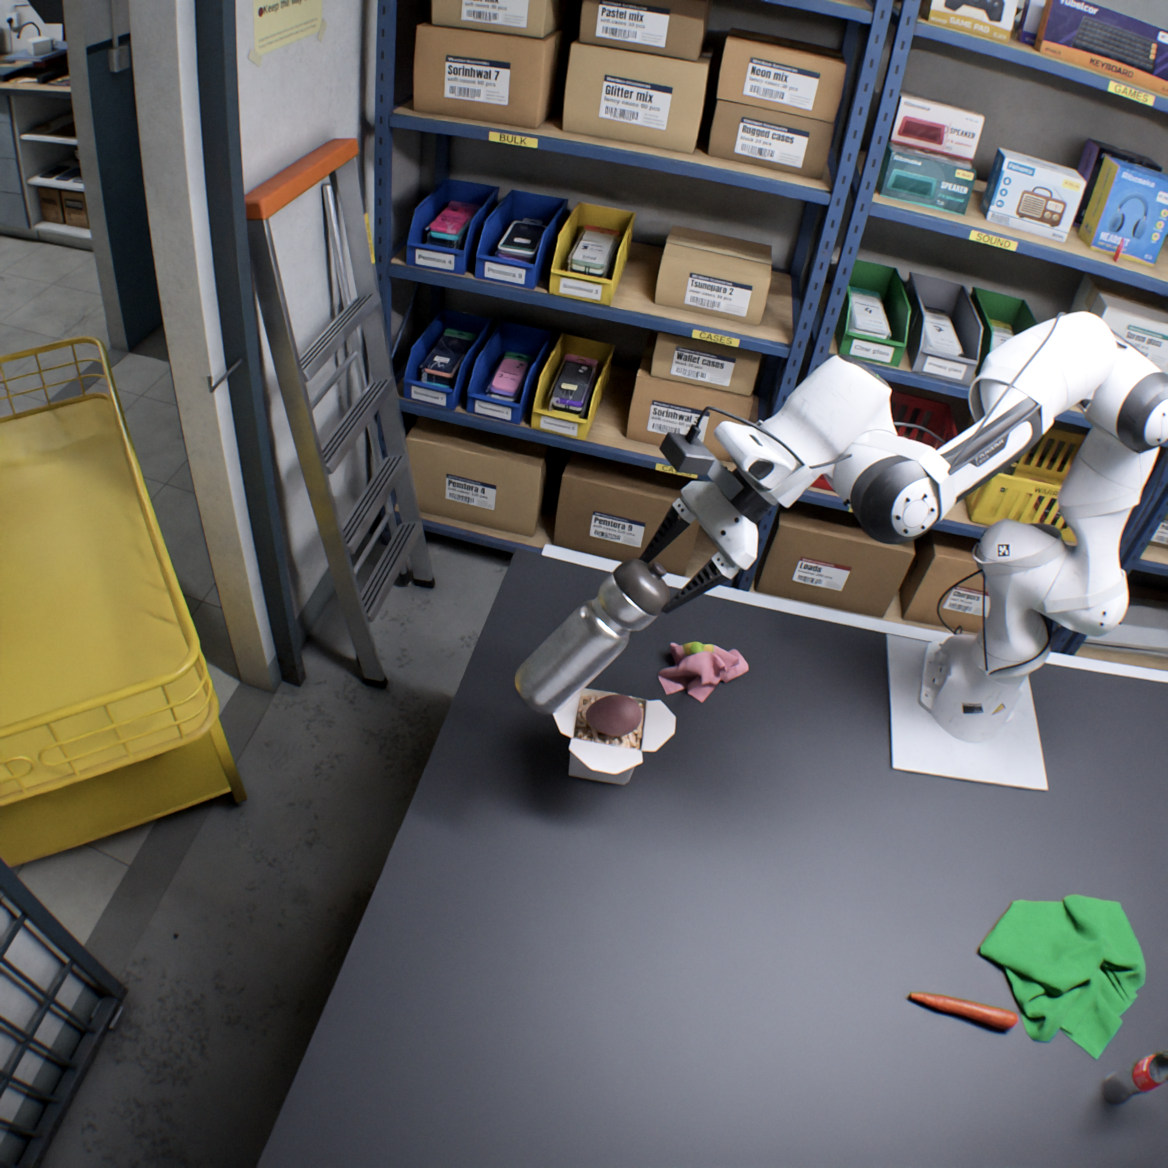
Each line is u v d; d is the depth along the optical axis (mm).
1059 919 971
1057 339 892
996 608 1155
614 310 1954
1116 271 1591
